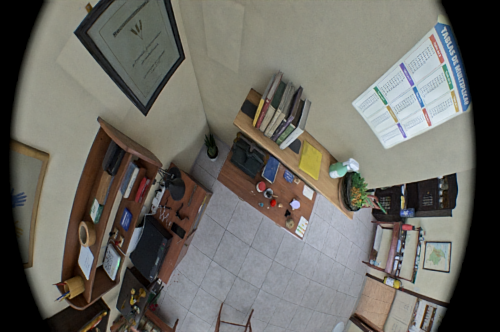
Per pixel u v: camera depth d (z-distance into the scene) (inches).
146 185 26.84
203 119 59.80
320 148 28.58
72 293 7.69
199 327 56.61
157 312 54.35
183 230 41.24
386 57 8.25
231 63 26.35
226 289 63.99
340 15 9.28
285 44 16.81
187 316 57.20
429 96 5.52
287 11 12.78
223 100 40.79
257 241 71.24
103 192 14.95
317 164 27.49
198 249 66.56
